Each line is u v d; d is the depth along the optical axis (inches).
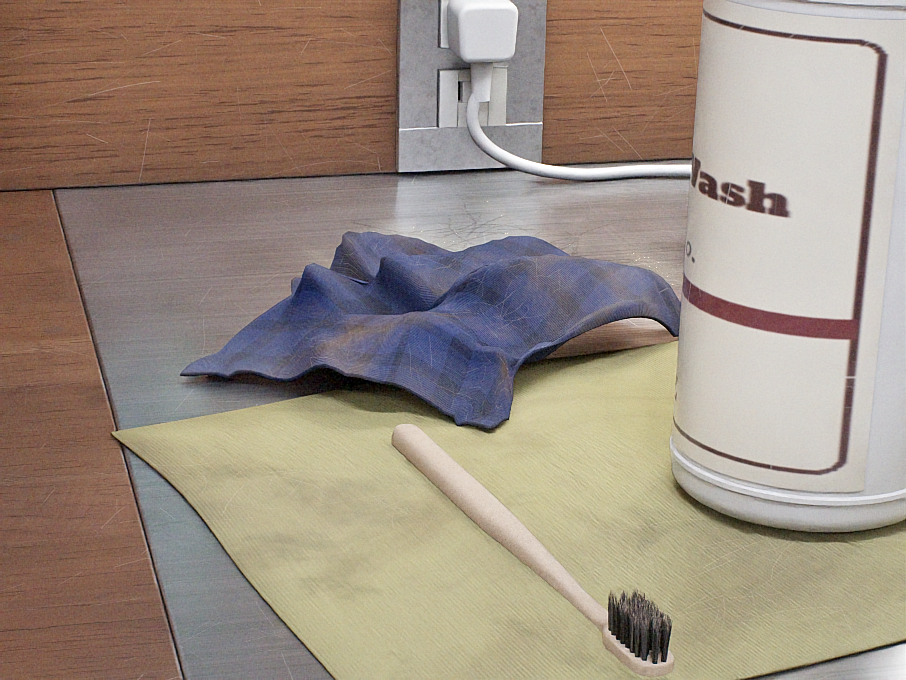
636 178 42.30
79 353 32.74
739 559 26.37
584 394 31.38
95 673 23.57
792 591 25.59
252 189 41.11
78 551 26.38
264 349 32.28
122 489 28.11
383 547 26.50
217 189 41.07
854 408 26.16
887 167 25.28
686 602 25.27
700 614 24.99
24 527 26.99
